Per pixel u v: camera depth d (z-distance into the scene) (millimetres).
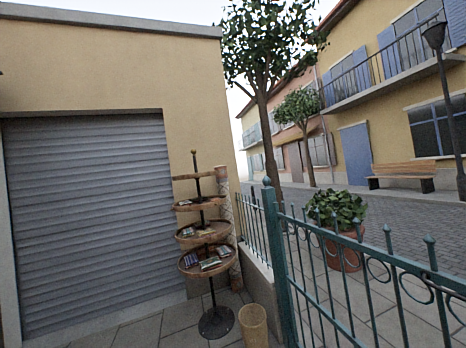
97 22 1754
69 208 1774
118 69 1824
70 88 1688
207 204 1350
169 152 1912
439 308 442
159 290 1979
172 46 2008
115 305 1849
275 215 1187
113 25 1800
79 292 1768
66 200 1771
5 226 1556
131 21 1850
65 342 1544
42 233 1697
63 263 1739
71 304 1743
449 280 414
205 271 1353
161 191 2035
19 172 1667
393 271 534
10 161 1653
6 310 1474
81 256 1780
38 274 1679
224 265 1351
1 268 1479
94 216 1826
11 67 1568
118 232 1890
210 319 1543
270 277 1340
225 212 1882
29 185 1687
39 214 1701
